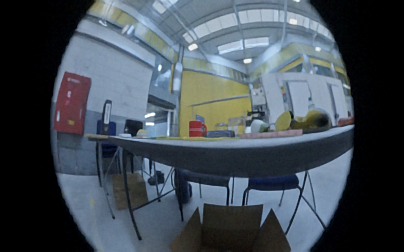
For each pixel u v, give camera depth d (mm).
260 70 7677
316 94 1195
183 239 231
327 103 876
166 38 5512
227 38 6396
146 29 3716
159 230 472
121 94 1487
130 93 1701
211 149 81
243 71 9408
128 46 1415
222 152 76
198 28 5498
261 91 2065
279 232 142
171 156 101
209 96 7582
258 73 7963
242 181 1443
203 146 84
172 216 688
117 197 528
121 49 1230
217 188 1313
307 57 2615
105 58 938
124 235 254
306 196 419
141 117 1996
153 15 3594
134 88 1789
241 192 1103
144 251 216
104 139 482
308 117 123
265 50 6482
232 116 8082
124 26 2145
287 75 1799
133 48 1567
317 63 2077
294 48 3376
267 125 297
